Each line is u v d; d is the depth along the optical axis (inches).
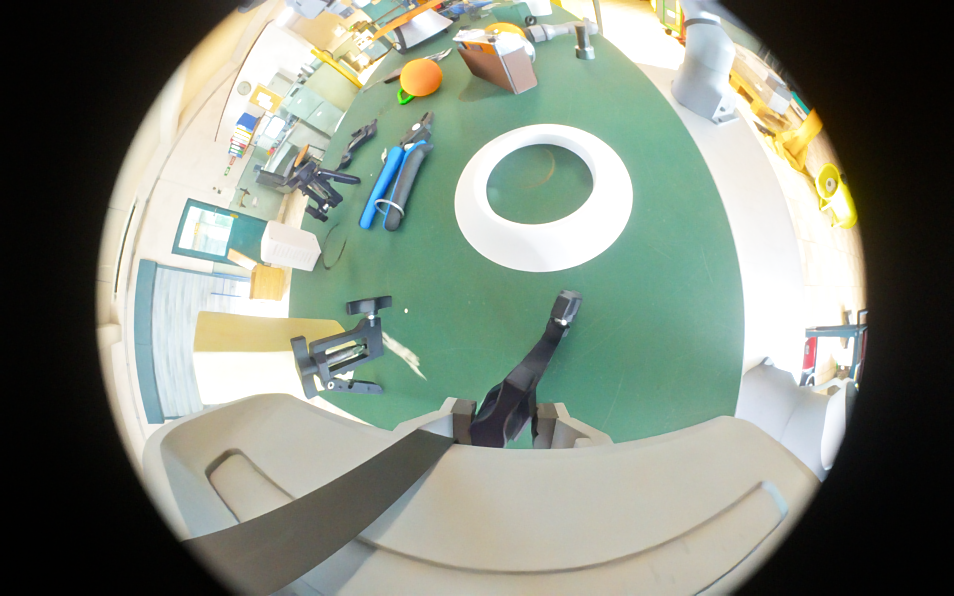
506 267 7.52
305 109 48.45
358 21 56.86
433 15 10.04
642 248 5.74
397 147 9.72
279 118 54.61
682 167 4.98
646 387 5.33
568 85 6.94
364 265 10.57
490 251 7.63
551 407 3.60
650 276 5.60
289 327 7.81
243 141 50.55
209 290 61.28
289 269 86.56
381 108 13.30
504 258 7.42
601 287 6.24
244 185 75.37
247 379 4.89
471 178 7.73
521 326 7.14
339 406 10.87
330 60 39.08
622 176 5.87
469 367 7.73
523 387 2.55
